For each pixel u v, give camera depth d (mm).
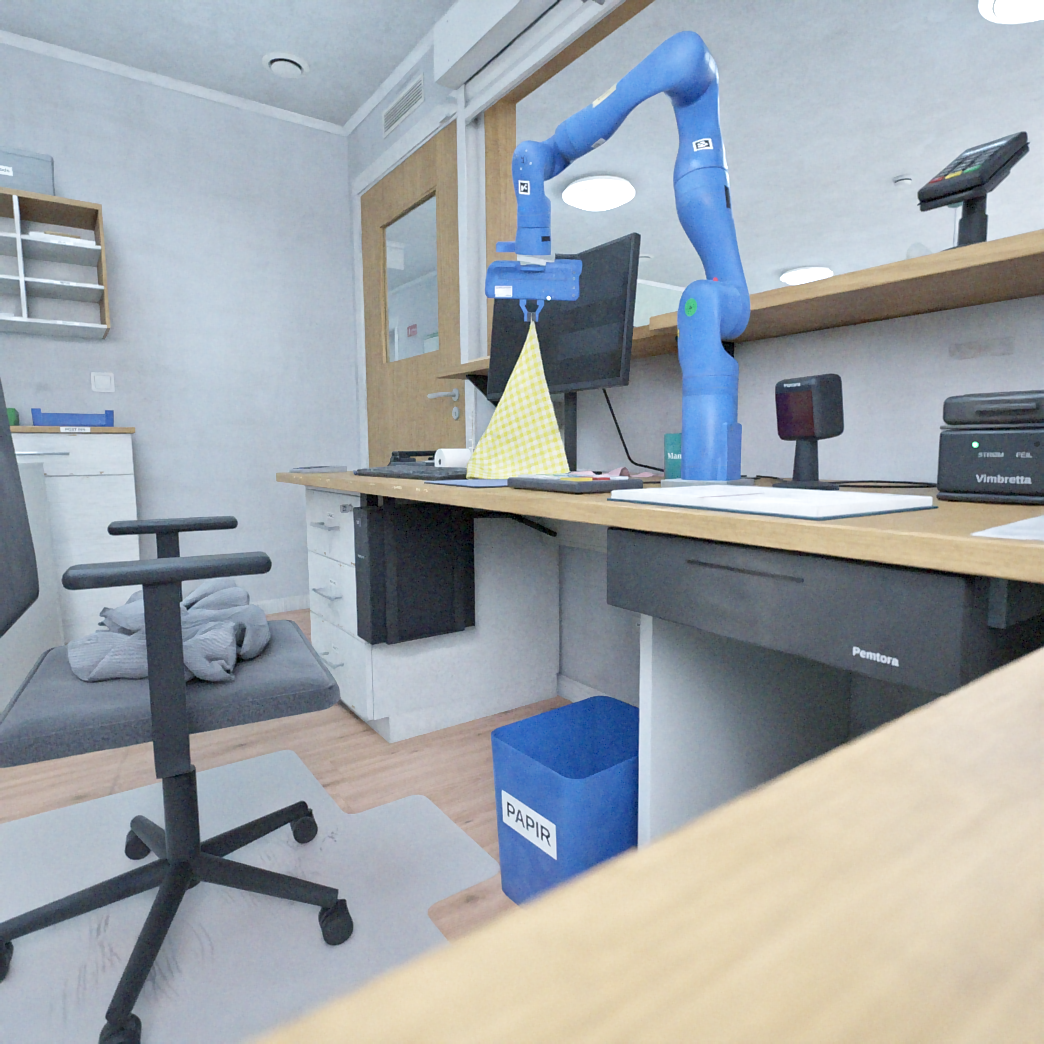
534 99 3042
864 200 4325
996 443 772
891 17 2477
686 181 1104
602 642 2003
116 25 2491
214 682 993
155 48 2636
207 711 915
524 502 971
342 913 1089
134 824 1298
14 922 1023
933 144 3526
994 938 95
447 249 2591
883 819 125
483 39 2023
